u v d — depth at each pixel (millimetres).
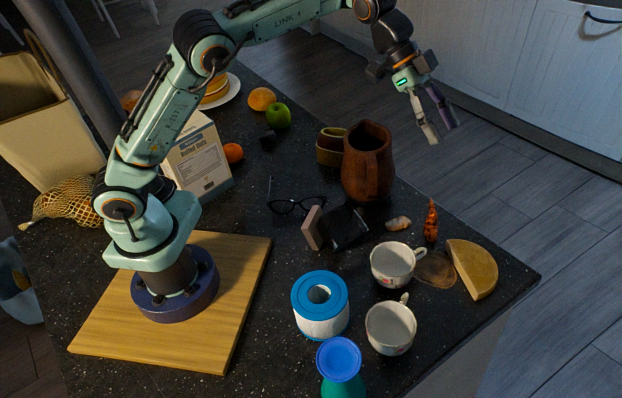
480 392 1614
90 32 4107
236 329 850
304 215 1062
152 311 847
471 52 2446
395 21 597
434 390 999
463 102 2763
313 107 2976
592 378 1623
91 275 1005
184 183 1044
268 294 918
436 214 929
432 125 630
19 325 2025
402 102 2902
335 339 688
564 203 2173
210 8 4261
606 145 2111
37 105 1347
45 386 1817
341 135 1150
